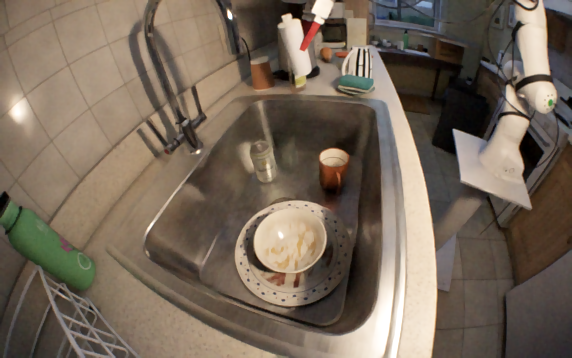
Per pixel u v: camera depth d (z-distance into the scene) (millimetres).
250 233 472
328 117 582
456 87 1291
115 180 361
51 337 121
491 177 447
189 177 396
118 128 360
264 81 658
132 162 402
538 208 539
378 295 189
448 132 1464
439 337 619
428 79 2248
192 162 422
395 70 2377
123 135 377
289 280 388
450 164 1452
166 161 449
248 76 854
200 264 435
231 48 245
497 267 739
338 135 612
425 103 2299
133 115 393
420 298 174
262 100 611
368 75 636
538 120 517
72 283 189
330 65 831
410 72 2302
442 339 604
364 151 586
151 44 273
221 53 658
